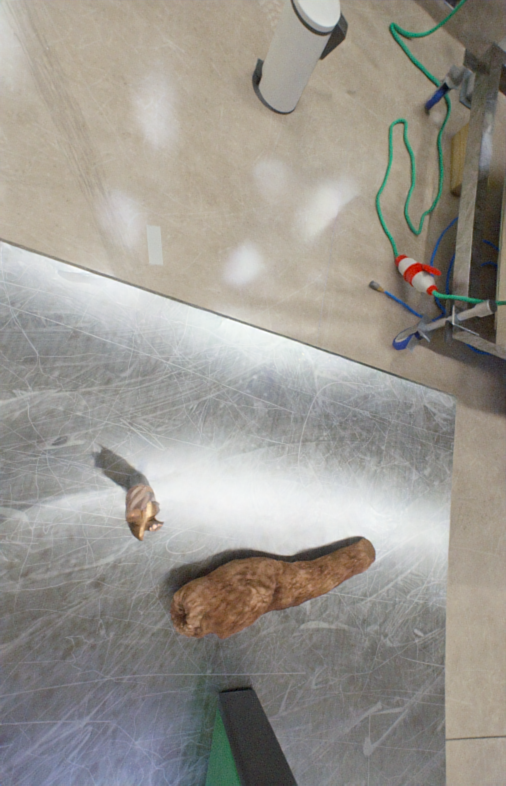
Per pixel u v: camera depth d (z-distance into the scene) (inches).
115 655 6.41
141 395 7.18
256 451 8.01
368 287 51.73
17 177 35.15
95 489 6.62
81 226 36.88
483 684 50.25
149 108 41.66
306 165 50.06
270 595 6.71
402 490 9.54
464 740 47.66
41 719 5.92
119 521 6.71
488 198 66.29
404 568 9.22
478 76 54.03
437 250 58.93
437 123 62.95
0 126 35.22
